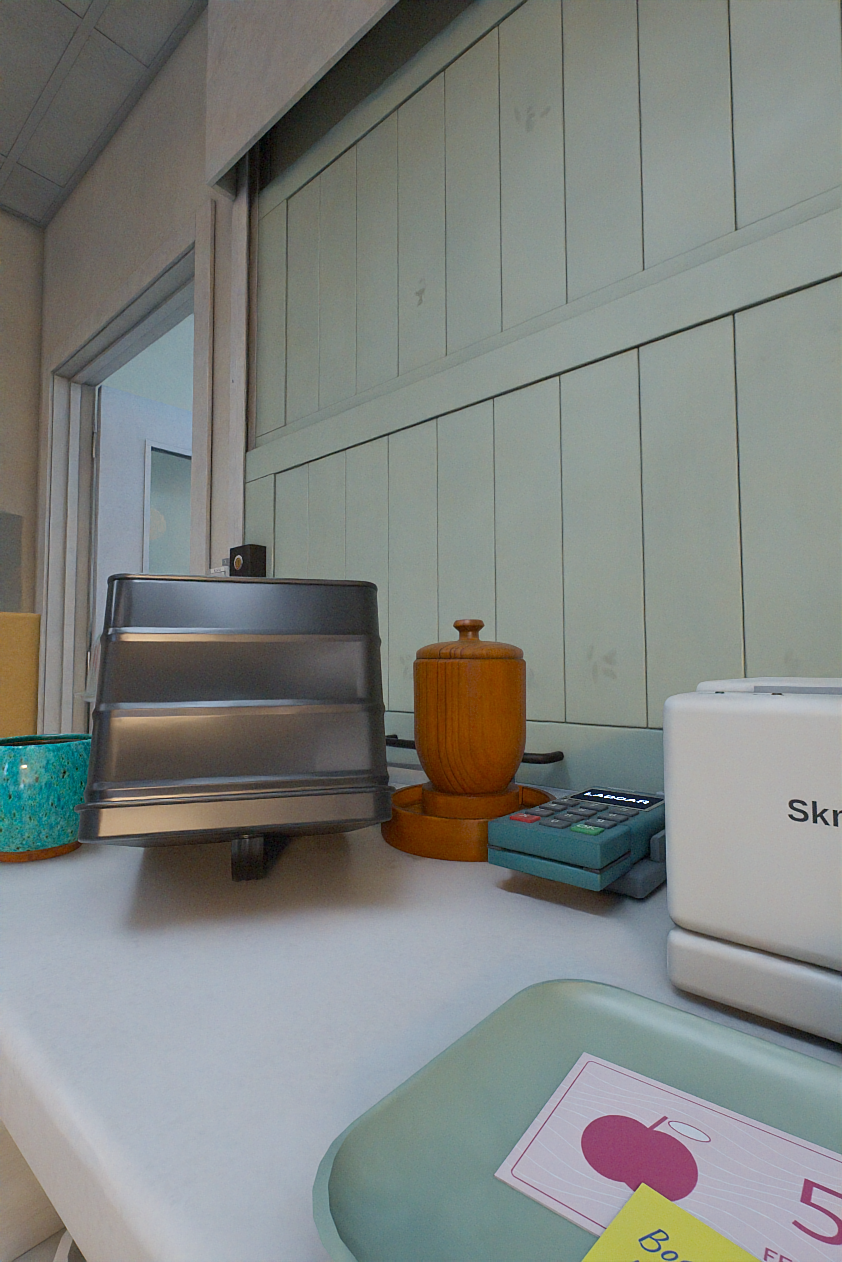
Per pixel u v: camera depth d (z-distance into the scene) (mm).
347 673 368
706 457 598
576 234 727
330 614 378
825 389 535
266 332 1145
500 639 750
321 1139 186
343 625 378
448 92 871
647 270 663
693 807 259
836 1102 189
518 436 744
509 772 496
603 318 672
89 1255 181
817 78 567
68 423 2023
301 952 307
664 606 620
